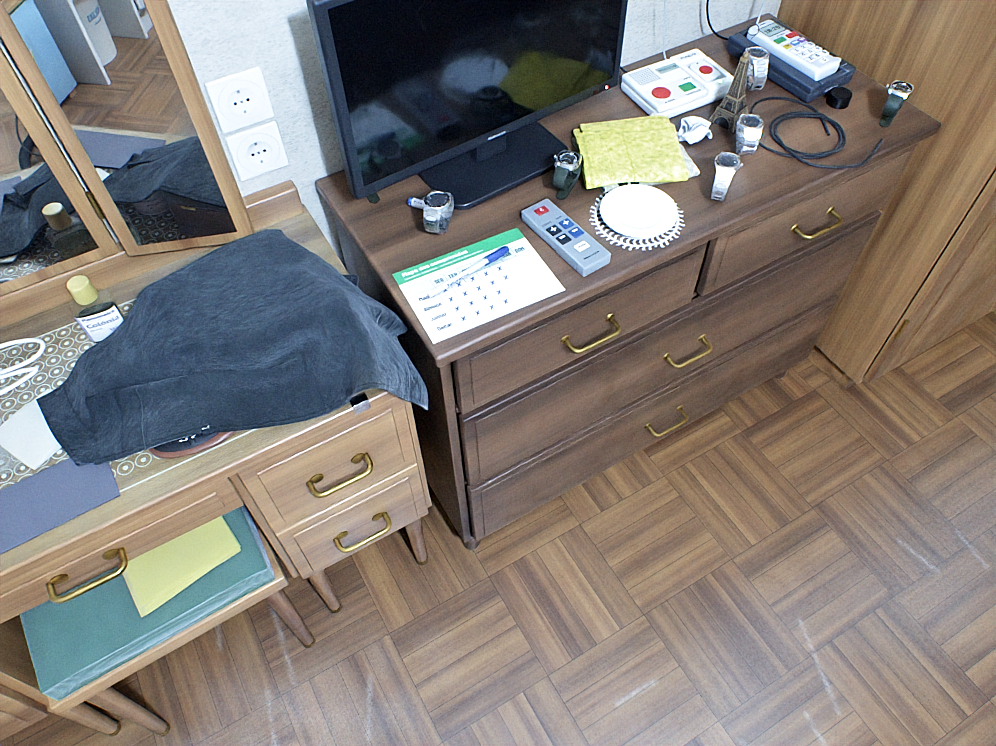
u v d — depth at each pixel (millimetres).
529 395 1237
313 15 902
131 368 983
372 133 1060
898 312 1623
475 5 1016
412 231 1169
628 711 1475
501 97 1155
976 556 1649
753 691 1492
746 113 1304
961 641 1542
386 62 996
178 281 1033
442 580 1639
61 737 1465
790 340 1679
